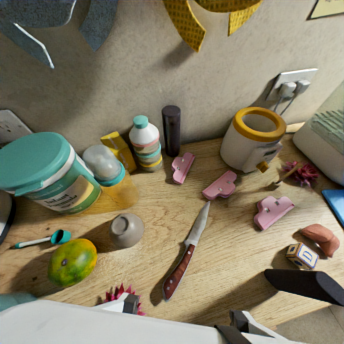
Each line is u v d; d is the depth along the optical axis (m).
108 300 0.250
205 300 0.257
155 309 0.252
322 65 0.380
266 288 0.265
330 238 0.284
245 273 0.279
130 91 0.321
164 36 0.258
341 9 0.285
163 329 0.071
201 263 0.290
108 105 0.334
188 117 0.416
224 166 0.429
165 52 0.277
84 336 0.062
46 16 0.167
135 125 0.303
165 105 0.368
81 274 0.247
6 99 0.279
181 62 0.298
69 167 0.268
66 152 0.260
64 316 0.072
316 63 0.372
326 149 0.378
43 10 0.164
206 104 0.394
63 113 0.325
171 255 0.299
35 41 0.190
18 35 0.191
